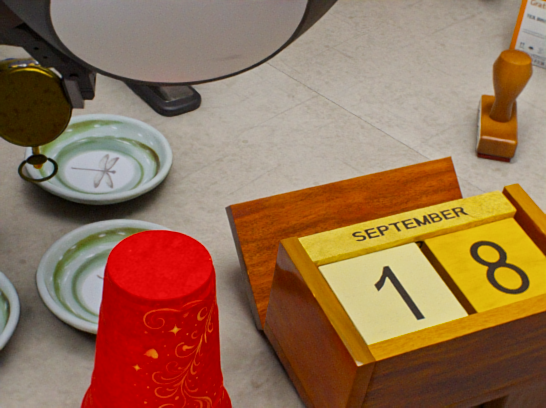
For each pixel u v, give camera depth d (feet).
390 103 2.610
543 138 2.541
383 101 2.615
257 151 2.400
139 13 0.801
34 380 1.807
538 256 1.817
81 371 1.832
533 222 1.858
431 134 2.515
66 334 1.898
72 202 2.199
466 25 2.971
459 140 2.504
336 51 2.793
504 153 2.423
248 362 1.881
